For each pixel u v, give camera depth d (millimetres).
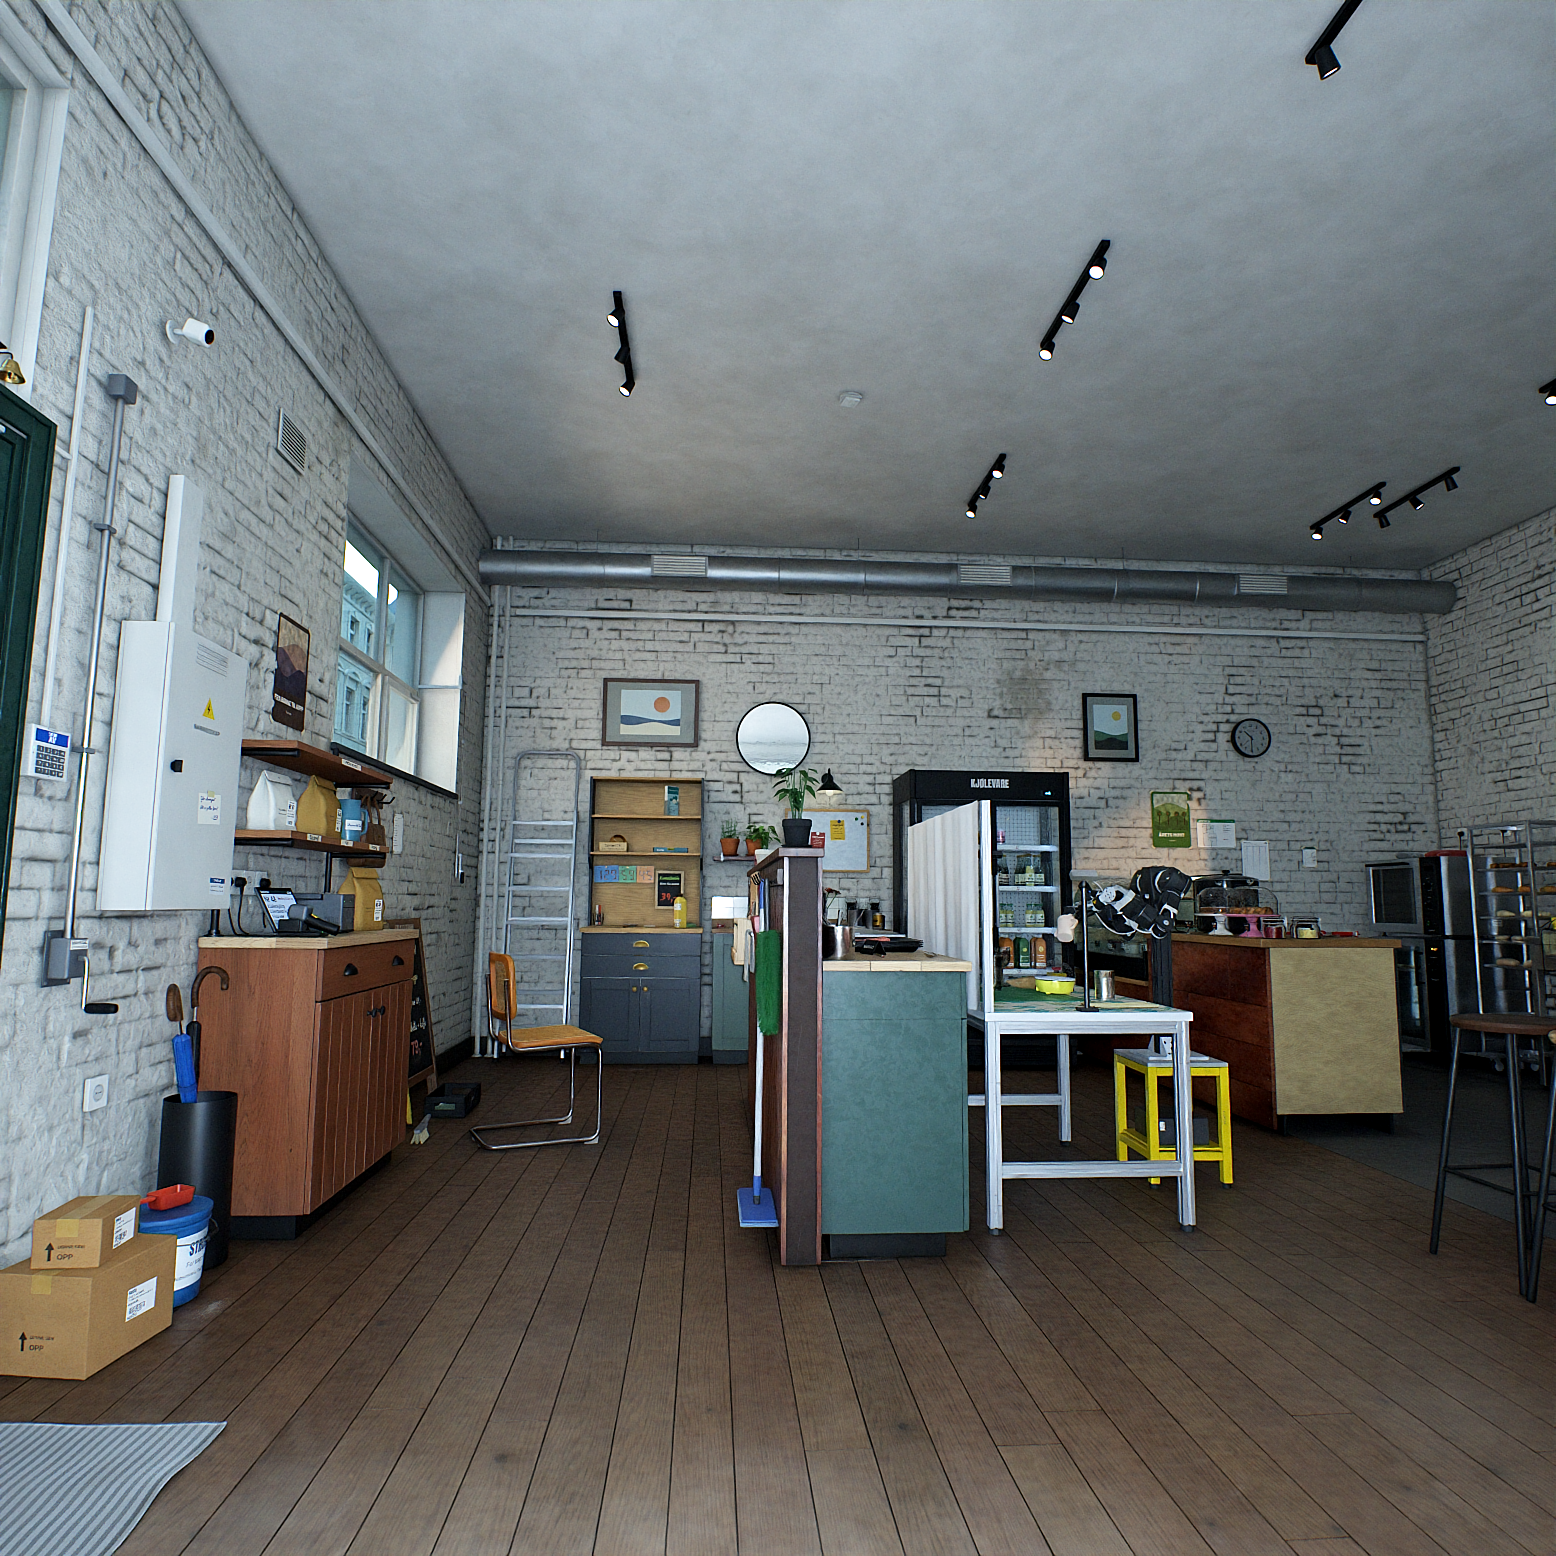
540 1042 4305
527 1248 3027
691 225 3850
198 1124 2819
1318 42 2957
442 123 3337
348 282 4215
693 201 3716
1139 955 6336
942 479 6162
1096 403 5198
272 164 3524
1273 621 7571
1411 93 3154
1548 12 2842
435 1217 3309
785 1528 1670
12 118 2334
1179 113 3262
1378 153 3416
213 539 3195
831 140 3407
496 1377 2199
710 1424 2009
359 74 3132
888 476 6128
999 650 7396
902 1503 1744
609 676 7184
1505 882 6578
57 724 2441
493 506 6643
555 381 5030
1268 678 7509
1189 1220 3237
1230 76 3108
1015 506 6569
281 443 3656
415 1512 1700
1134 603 7301
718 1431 1983
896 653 7347
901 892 6841
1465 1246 3071
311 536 3982
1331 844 7389
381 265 4101
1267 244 3913
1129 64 3071
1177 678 7460
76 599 2509
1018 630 7429
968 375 4938
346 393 4320
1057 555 7485
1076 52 3031
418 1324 2468
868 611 7366
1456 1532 1650
